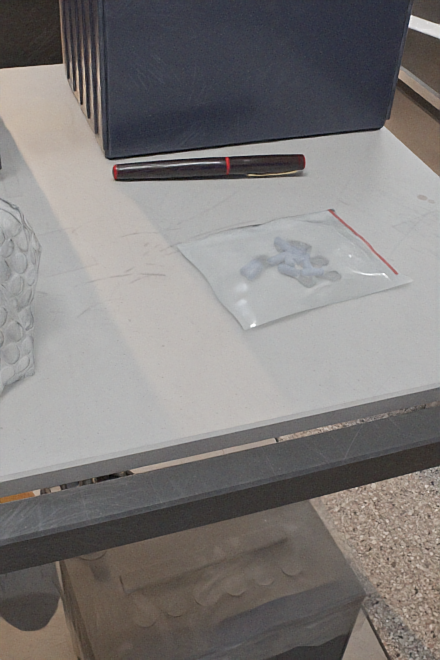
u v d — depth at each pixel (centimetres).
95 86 59.9
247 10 57.1
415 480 127.5
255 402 41.6
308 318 47.4
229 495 39.4
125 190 58.0
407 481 127.3
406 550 116.8
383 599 110.2
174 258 51.5
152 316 46.7
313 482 41.2
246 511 40.9
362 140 66.8
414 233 55.6
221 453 111.0
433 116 75.0
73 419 39.9
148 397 41.5
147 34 55.7
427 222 56.9
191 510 39.2
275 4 57.5
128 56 56.2
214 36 57.5
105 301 47.6
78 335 45.0
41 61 239.5
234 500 39.9
